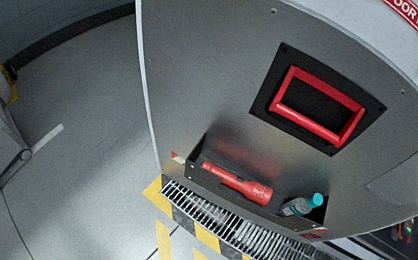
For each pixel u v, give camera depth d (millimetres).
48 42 1136
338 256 569
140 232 580
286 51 174
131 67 1159
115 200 637
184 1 191
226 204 623
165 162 610
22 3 698
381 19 99
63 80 991
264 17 165
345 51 142
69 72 1047
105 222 570
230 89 256
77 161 697
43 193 554
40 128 743
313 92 215
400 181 183
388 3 85
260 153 321
